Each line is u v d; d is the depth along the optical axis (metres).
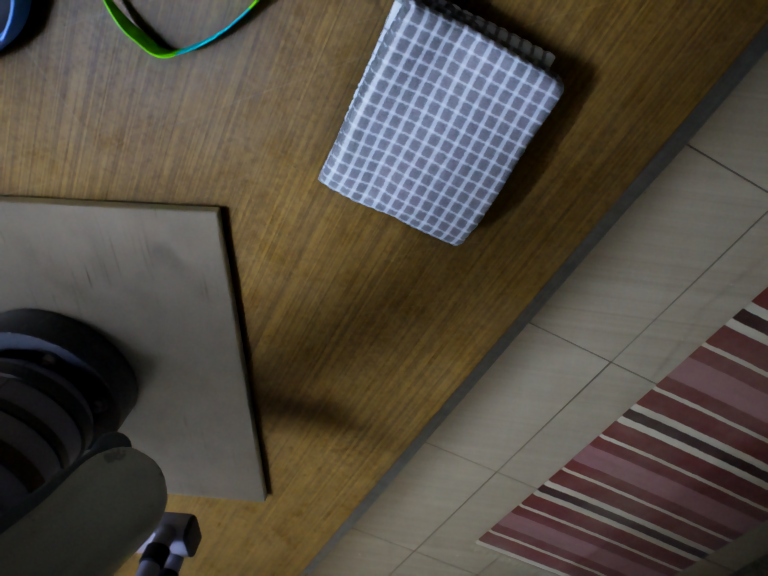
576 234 0.527
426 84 0.401
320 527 0.833
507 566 2.179
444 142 0.421
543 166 0.493
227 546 0.885
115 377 0.628
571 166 0.490
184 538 0.499
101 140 0.517
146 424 0.713
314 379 0.663
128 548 0.059
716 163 1.230
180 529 0.503
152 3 0.447
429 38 0.378
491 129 0.416
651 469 1.790
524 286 0.564
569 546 2.060
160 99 0.490
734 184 1.253
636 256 1.375
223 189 0.534
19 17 0.440
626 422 1.684
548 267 0.549
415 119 0.414
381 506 2.036
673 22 0.421
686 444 1.714
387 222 0.538
